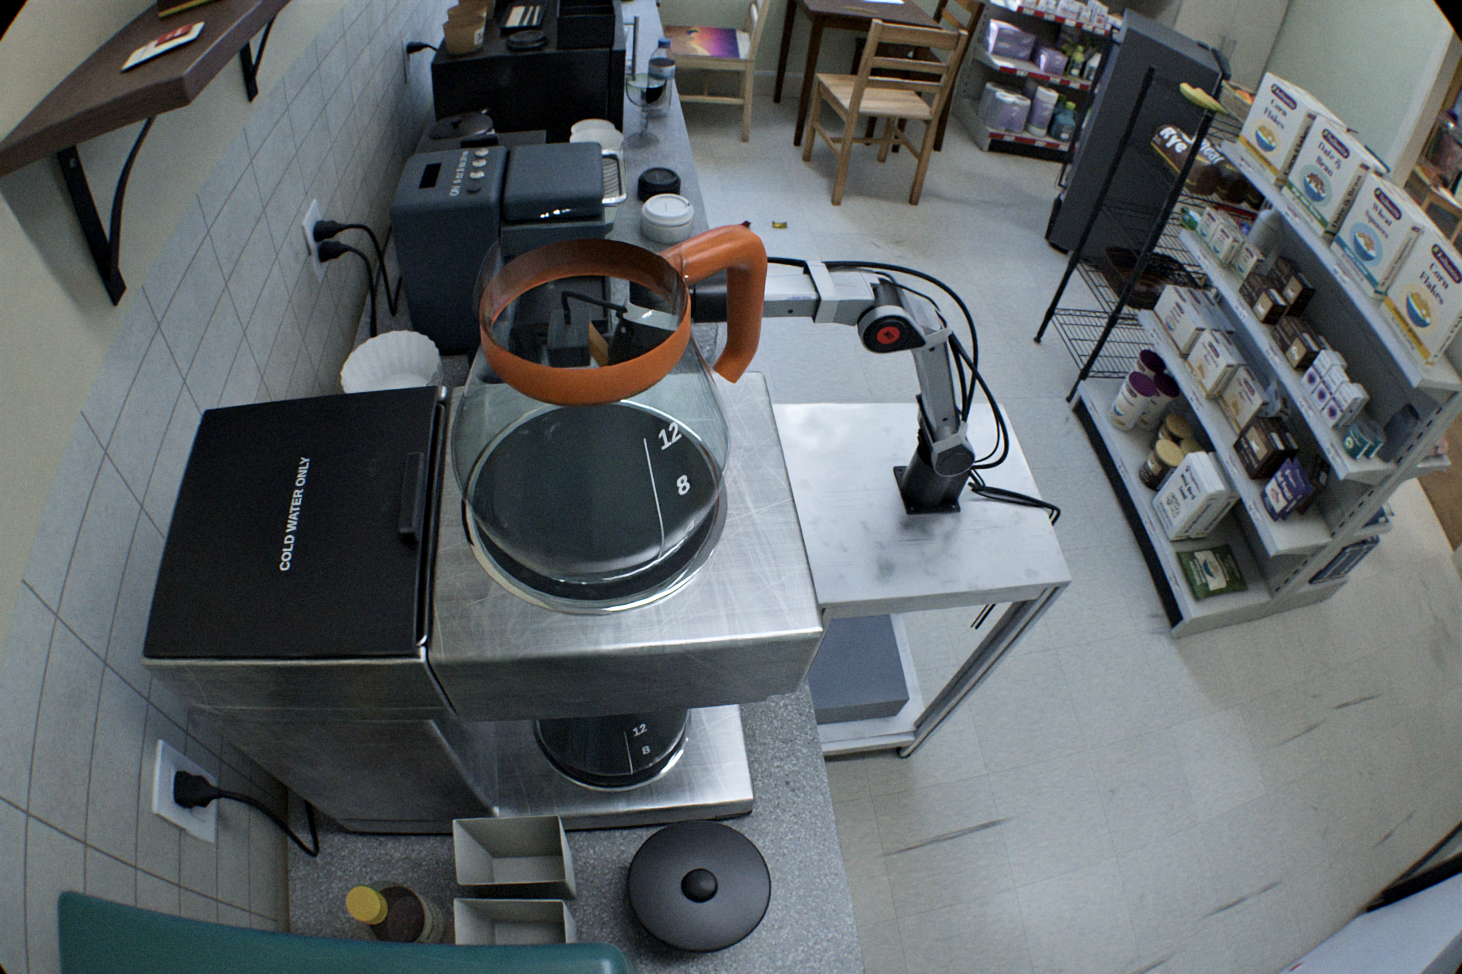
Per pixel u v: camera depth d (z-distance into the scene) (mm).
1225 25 2942
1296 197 1470
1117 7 3278
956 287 2894
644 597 440
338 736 484
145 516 537
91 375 444
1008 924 1550
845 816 1695
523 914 651
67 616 399
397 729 481
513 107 1343
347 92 1057
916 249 3016
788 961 713
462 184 965
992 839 1679
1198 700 1935
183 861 500
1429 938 824
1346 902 1524
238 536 428
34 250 342
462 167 992
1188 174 1793
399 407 501
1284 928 1499
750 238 404
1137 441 2319
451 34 1206
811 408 1271
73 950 208
